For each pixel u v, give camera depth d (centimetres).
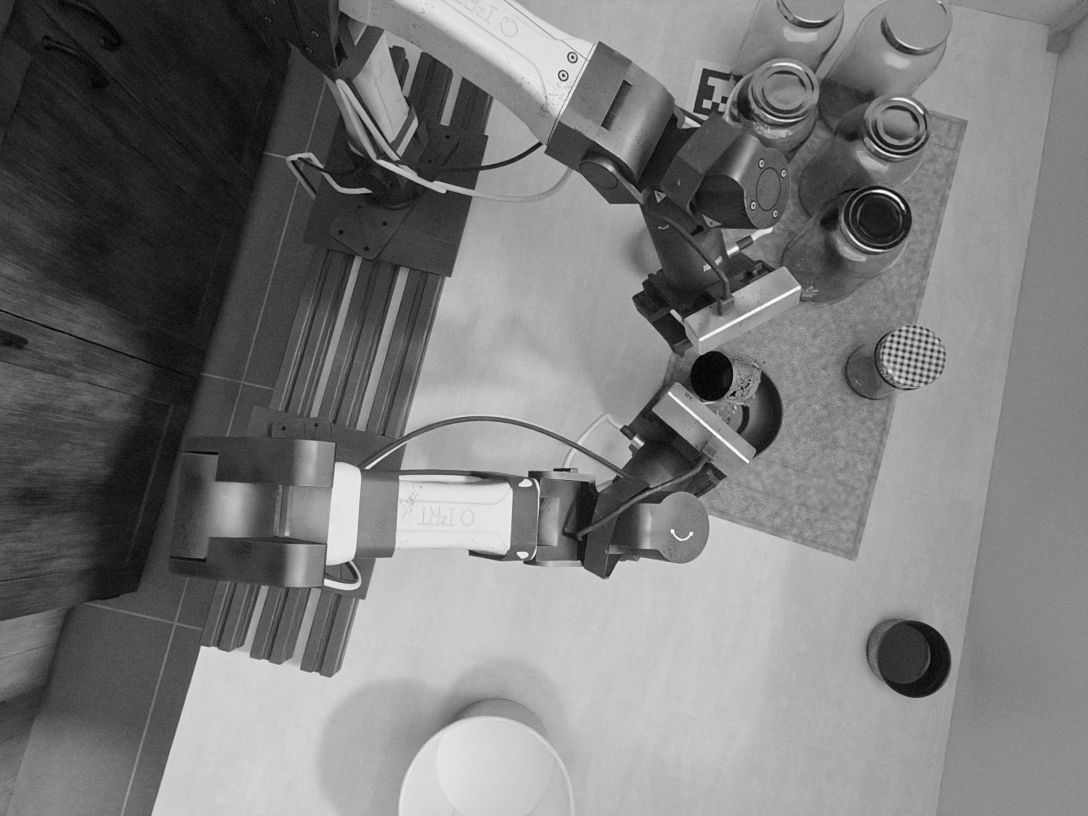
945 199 94.2
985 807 77.0
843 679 86.8
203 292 159.1
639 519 53.9
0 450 111.1
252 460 43.4
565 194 94.5
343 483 44.2
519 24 47.5
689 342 59.8
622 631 87.4
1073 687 69.1
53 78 105.4
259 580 42.0
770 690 86.6
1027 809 71.2
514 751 84.5
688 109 96.1
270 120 171.1
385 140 67.0
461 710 85.7
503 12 47.1
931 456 90.3
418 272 88.9
